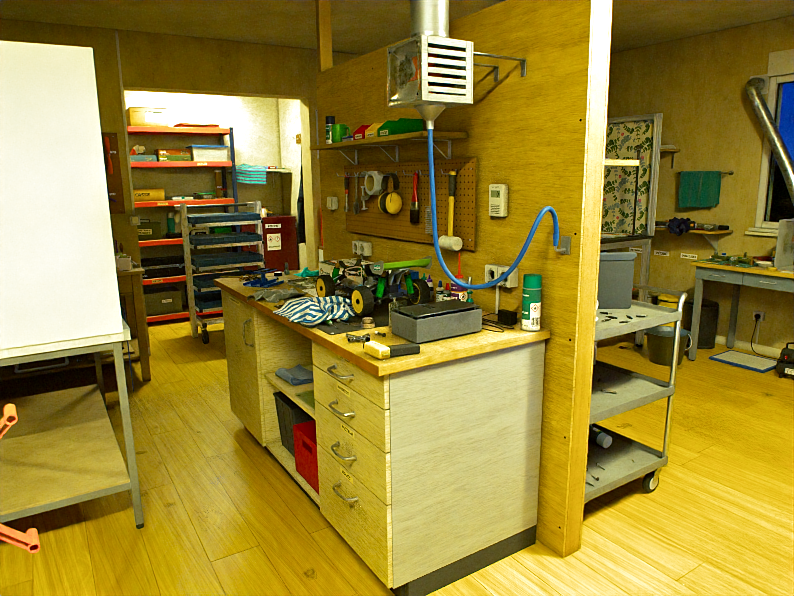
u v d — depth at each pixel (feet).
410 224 8.684
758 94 13.440
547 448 6.873
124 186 14.237
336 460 6.761
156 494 8.433
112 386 12.951
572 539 6.912
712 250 15.341
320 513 7.915
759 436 9.959
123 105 13.880
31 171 6.230
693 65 15.132
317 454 7.248
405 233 8.833
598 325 7.330
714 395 11.868
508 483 6.703
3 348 6.365
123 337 7.058
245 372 9.603
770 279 12.274
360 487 6.271
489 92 6.973
